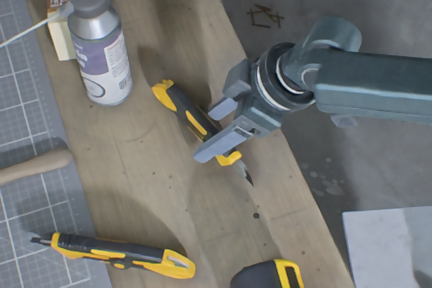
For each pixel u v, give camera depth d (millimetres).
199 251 890
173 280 873
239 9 2254
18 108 993
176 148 961
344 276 871
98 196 930
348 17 2230
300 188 929
